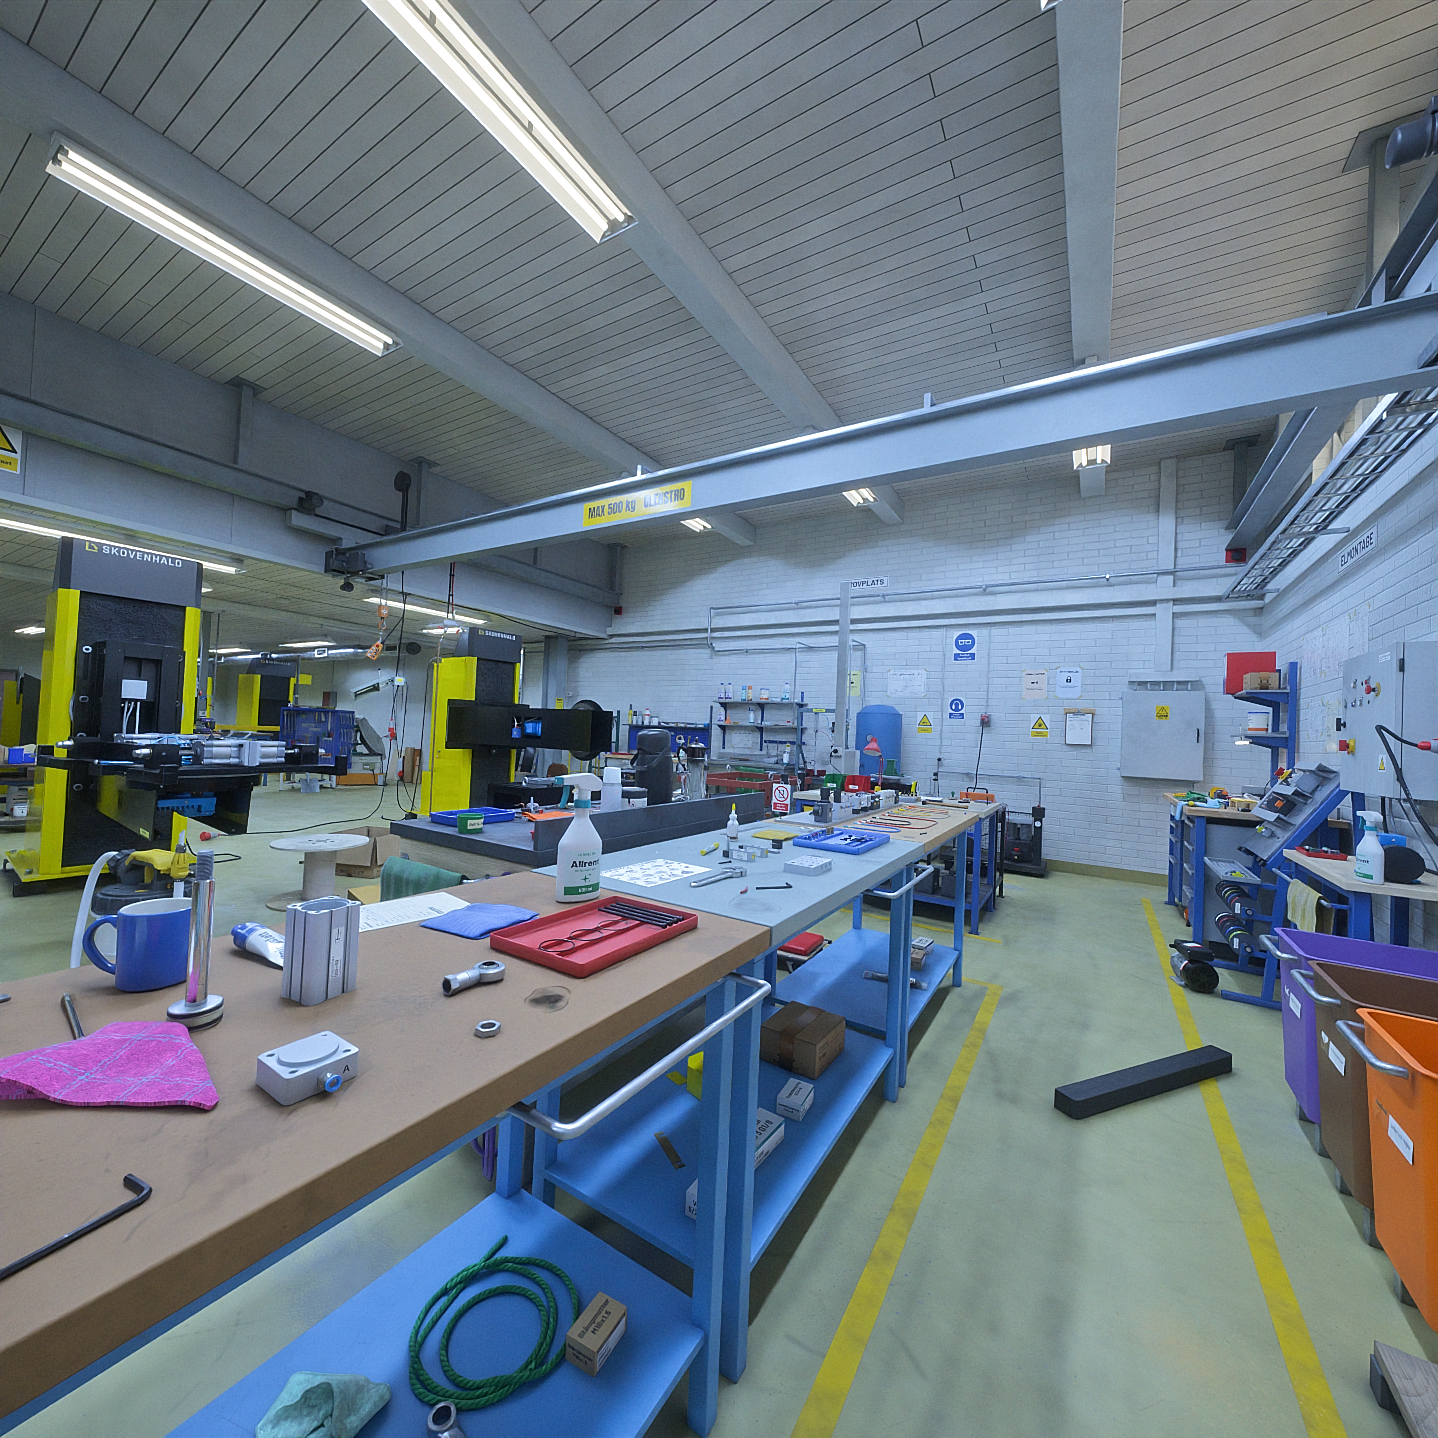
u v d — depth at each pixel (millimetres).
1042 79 2550
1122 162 2893
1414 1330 1343
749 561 8191
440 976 839
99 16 2483
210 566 5556
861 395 4934
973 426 2901
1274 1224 1625
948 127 2764
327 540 5942
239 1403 935
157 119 2901
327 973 757
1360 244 3296
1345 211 3103
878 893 1652
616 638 9295
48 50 2622
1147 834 5769
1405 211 3030
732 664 8265
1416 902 2707
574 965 855
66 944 3141
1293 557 4174
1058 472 6154
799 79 2590
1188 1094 2223
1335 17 2300
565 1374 996
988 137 2801
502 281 3847
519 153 2630
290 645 11282
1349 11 2280
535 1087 650
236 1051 632
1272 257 3404
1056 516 6282
